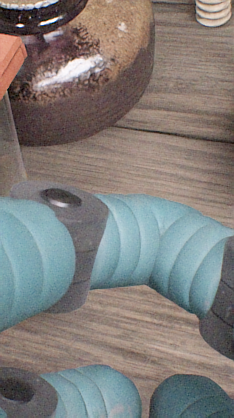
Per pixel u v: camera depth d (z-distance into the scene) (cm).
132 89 38.7
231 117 38.9
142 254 12.2
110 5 37.4
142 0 38.3
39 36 36.5
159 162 37.8
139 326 32.5
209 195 36.1
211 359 31.2
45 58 36.0
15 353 32.6
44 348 32.5
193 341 31.8
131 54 37.1
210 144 38.0
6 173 36.6
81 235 11.2
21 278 9.9
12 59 31.0
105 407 13.7
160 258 12.3
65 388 13.5
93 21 36.8
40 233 10.4
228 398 14.7
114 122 39.5
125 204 12.3
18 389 13.0
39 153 39.2
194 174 37.0
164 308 32.9
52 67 35.9
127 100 38.9
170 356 31.5
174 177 37.1
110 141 39.0
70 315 33.3
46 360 32.2
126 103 39.0
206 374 30.8
